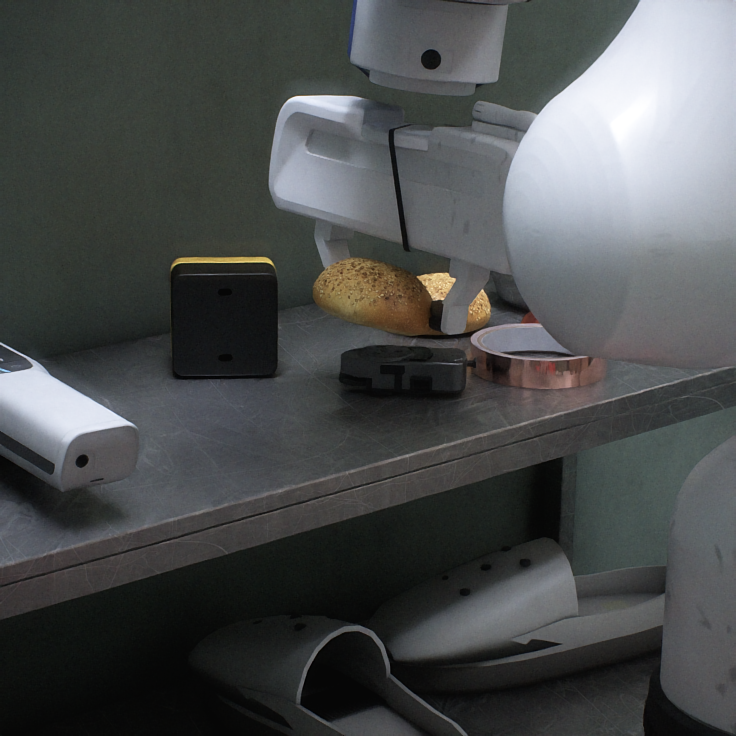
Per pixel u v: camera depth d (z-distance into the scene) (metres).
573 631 1.594
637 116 0.721
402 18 1.217
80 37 1.416
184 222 1.508
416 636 1.557
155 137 1.474
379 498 1.255
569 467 1.802
